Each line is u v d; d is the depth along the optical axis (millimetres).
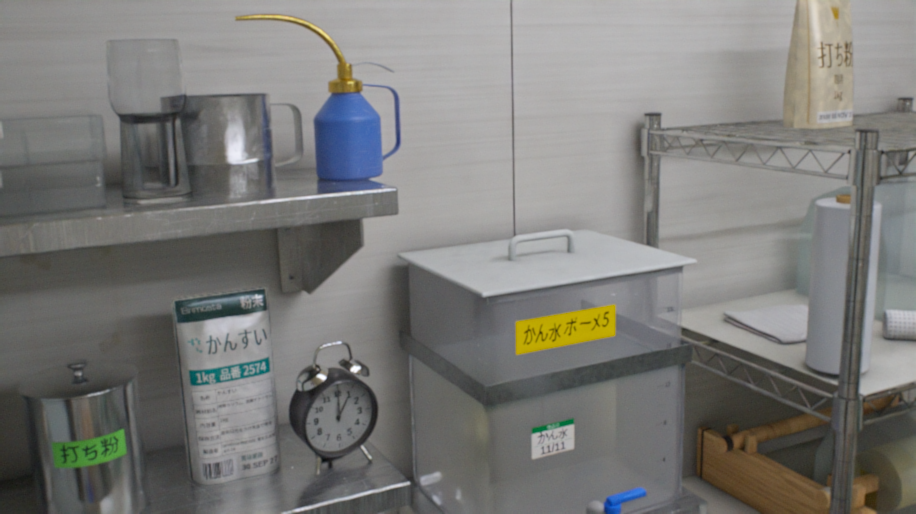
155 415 1134
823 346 1138
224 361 1022
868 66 1591
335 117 1011
